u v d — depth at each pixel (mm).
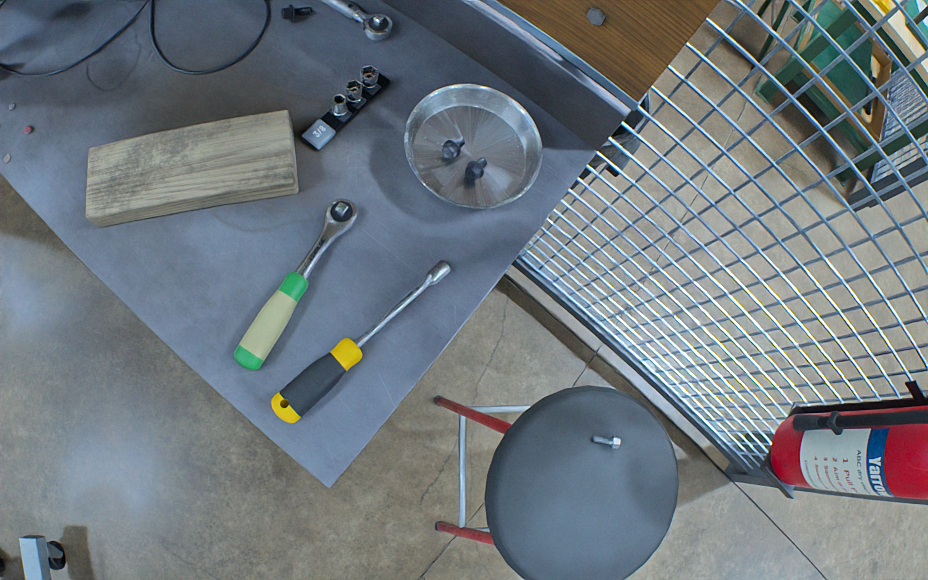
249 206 602
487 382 1428
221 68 624
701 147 1536
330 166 610
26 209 1485
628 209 1500
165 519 1369
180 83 625
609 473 791
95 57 632
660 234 1491
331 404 574
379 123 618
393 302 589
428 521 1378
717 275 1478
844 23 1048
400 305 575
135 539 1359
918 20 815
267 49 632
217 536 1365
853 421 592
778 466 782
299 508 1379
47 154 612
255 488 1385
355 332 584
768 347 1449
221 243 596
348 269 594
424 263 595
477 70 630
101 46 630
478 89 585
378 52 632
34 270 1458
